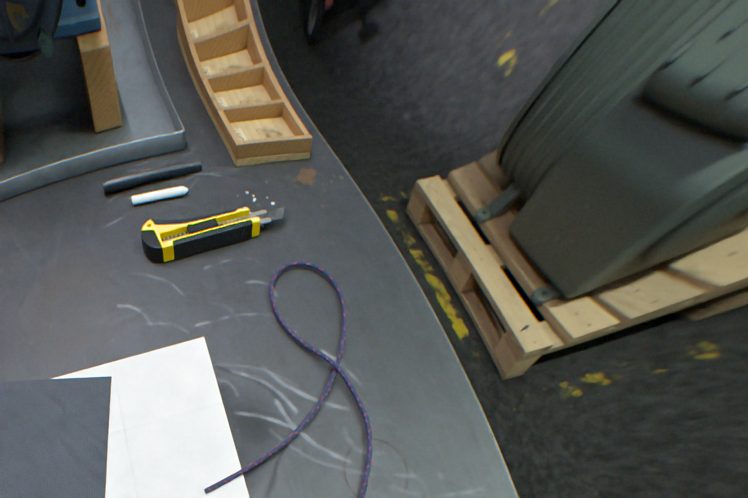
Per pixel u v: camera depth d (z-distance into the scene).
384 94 2.007
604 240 1.228
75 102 0.663
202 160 0.581
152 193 0.545
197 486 0.417
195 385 0.454
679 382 1.373
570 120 1.316
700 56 1.174
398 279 0.492
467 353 1.462
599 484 1.275
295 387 0.450
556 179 1.301
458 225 1.491
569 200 1.278
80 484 0.423
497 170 1.565
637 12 1.291
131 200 0.559
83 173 0.586
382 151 1.870
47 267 0.527
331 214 0.532
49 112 0.658
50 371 0.475
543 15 1.970
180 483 0.419
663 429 1.325
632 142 1.213
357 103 2.005
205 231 0.502
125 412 0.448
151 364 0.466
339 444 0.426
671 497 1.254
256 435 0.434
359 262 0.502
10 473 0.432
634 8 1.296
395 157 1.852
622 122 1.231
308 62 2.143
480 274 1.406
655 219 1.173
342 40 2.162
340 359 0.450
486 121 1.863
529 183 1.390
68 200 0.569
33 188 0.581
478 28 2.026
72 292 0.510
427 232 1.644
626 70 1.271
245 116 0.590
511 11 2.013
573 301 1.339
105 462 0.430
